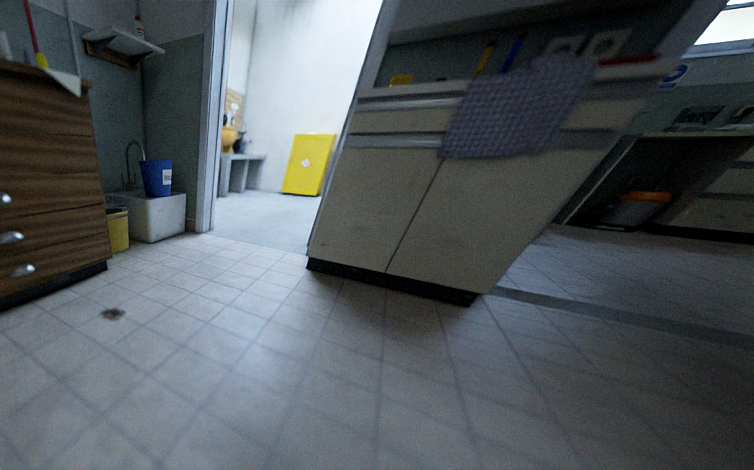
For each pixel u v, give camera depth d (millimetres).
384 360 880
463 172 991
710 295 1372
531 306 1228
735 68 2240
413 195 1102
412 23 1001
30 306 1135
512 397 754
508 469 578
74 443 609
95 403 706
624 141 2450
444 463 586
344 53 3578
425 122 991
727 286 1479
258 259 1701
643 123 2578
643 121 2574
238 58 3989
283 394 746
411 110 999
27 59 1046
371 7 3263
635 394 773
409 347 943
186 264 1599
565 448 623
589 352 939
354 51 3515
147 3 1678
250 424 661
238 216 2860
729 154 2192
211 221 2252
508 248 1009
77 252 1234
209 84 1653
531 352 933
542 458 601
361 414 694
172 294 1258
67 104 977
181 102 1832
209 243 1981
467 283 1124
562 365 878
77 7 1450
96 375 794
